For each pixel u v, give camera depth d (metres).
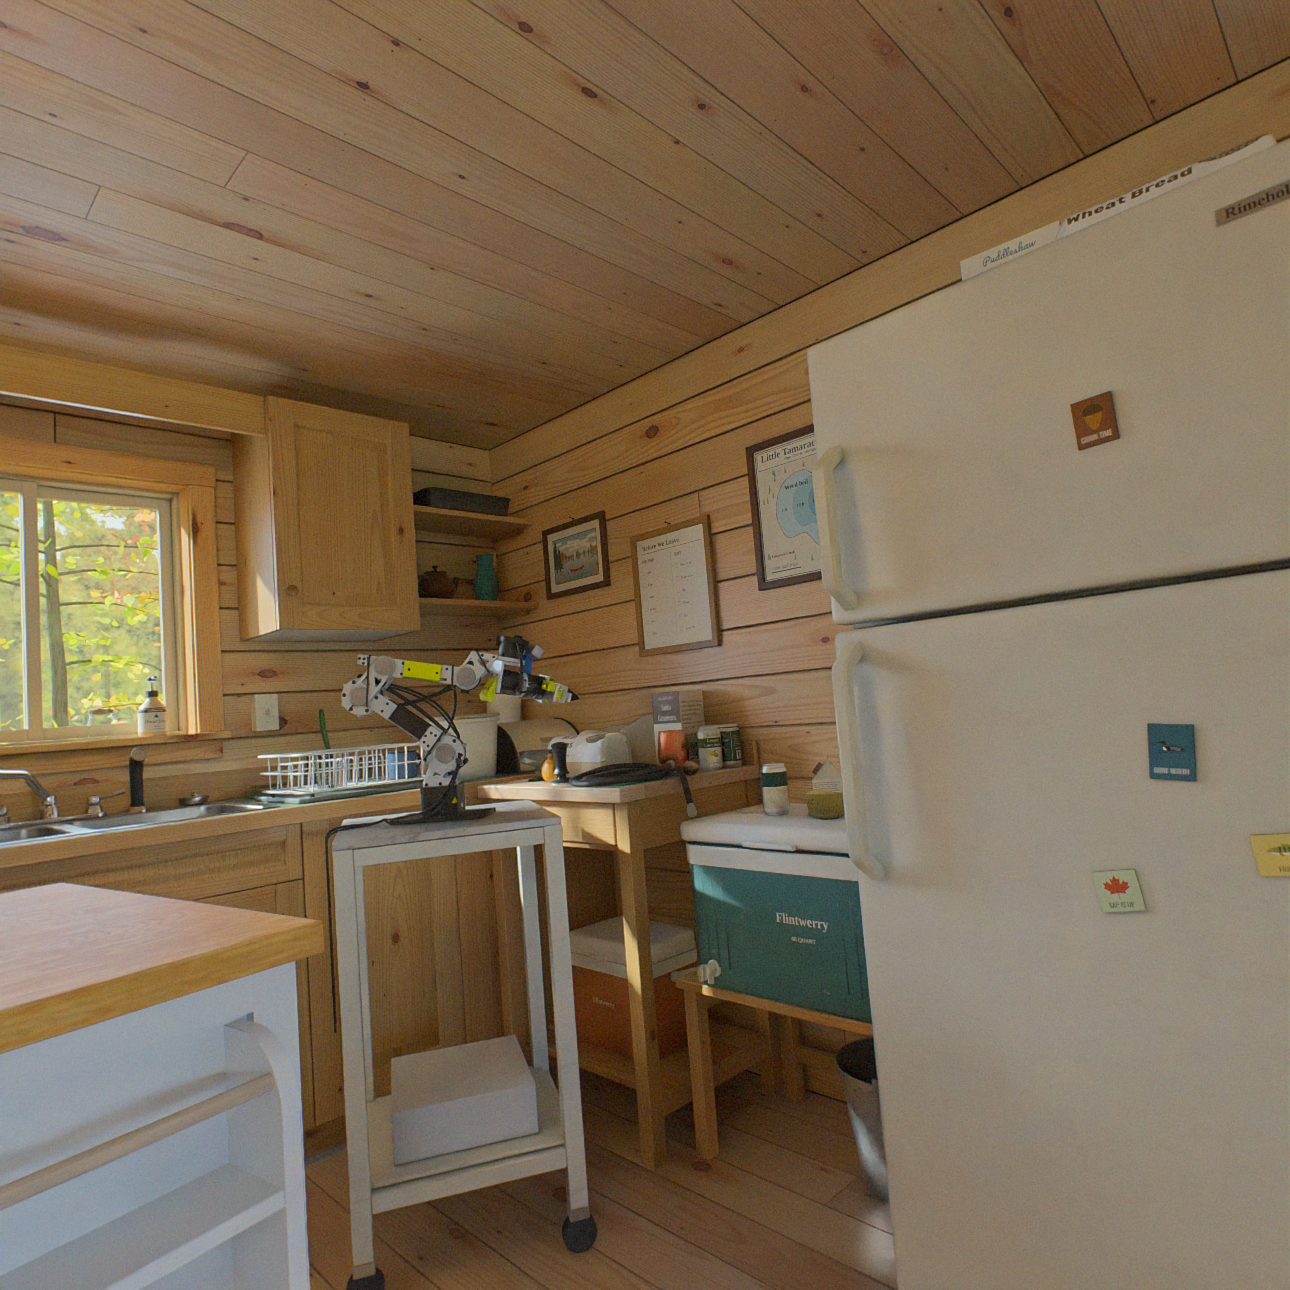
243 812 2.042
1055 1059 1.142
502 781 2.520
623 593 2.813
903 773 1.303
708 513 2.540
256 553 2.517
